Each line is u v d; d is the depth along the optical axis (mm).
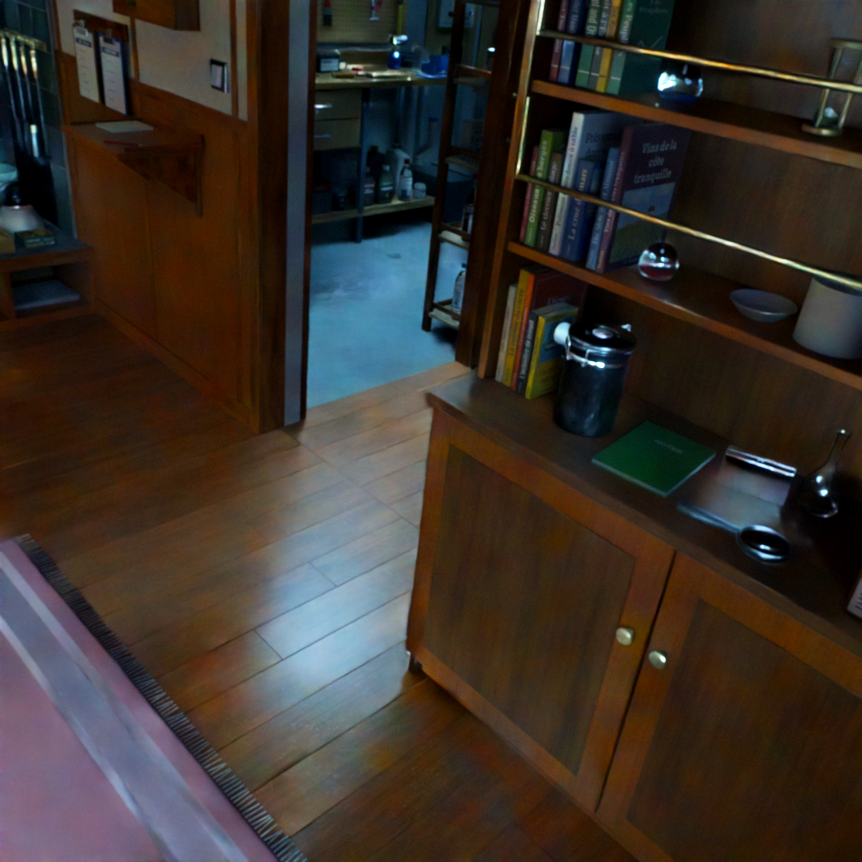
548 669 1692
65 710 1915
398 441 3082
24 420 2956
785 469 1453
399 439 3095
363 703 2018
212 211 2839
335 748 1900
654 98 1422
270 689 2027
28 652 2050
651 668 1494
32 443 2837
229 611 2241
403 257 4868
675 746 1501
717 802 1468
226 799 1761
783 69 1387
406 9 5086
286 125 2561
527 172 1587
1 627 2111
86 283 3748
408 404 3336
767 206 1468
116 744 1850
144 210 3184
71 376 3262
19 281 3905
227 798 1763
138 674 2028
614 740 1615
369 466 2918
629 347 1519
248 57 2427
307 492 2747
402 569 2459
